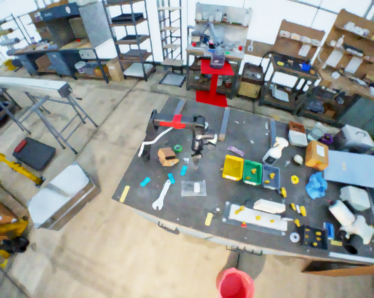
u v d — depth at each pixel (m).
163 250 1.480
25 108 2.948
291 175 1.003
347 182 0.871
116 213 1.698
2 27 3.718
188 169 1.045
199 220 0.850
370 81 2.017
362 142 0.936
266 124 1.293
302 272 1.253
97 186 1.823
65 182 1.550
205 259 1.426
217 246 1.501
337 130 2.491
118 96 3.012
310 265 1.303
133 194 0.938
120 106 2.820
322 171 1.012
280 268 1.324
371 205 0.785
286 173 1.014
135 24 2.310
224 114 1.308
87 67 3.335
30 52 3.099
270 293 1.190
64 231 1.528
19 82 1.660
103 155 2.176
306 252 0.707
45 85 1.525
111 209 1.724
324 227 0.770
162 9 2.114
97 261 1.374
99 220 1.638
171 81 3.280
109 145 2.284
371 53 1.702
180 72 3.534
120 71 3.239
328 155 0.981
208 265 1.390
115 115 2.676
